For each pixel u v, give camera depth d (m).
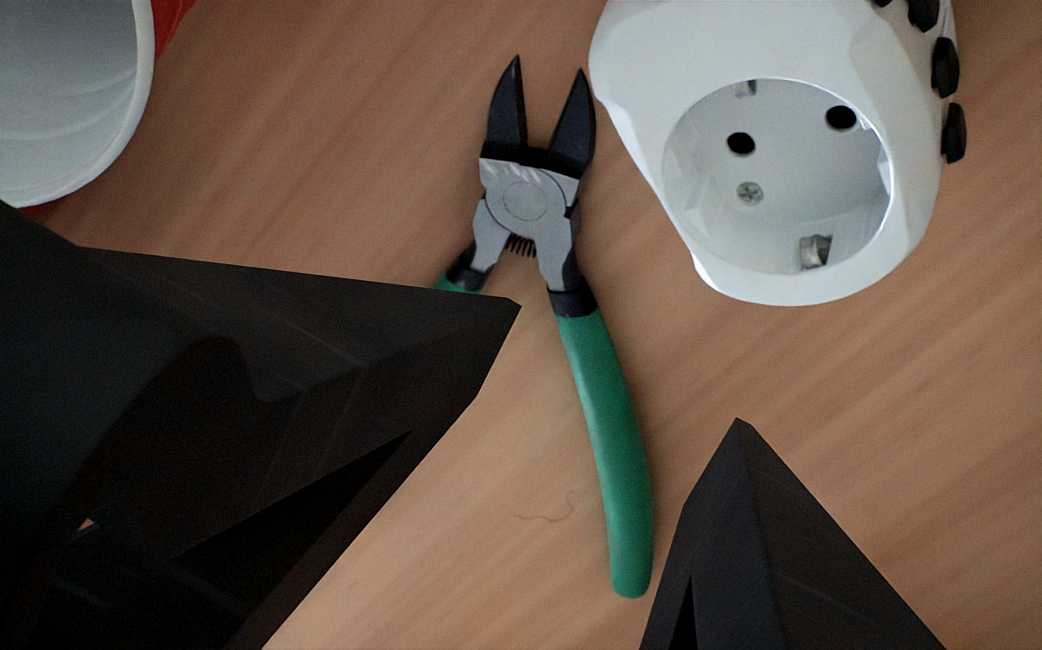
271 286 0.109
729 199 0.301
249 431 0.088
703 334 0.372
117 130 0.245
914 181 0.273
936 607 0.403
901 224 0.274
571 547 0.425
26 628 0.073
